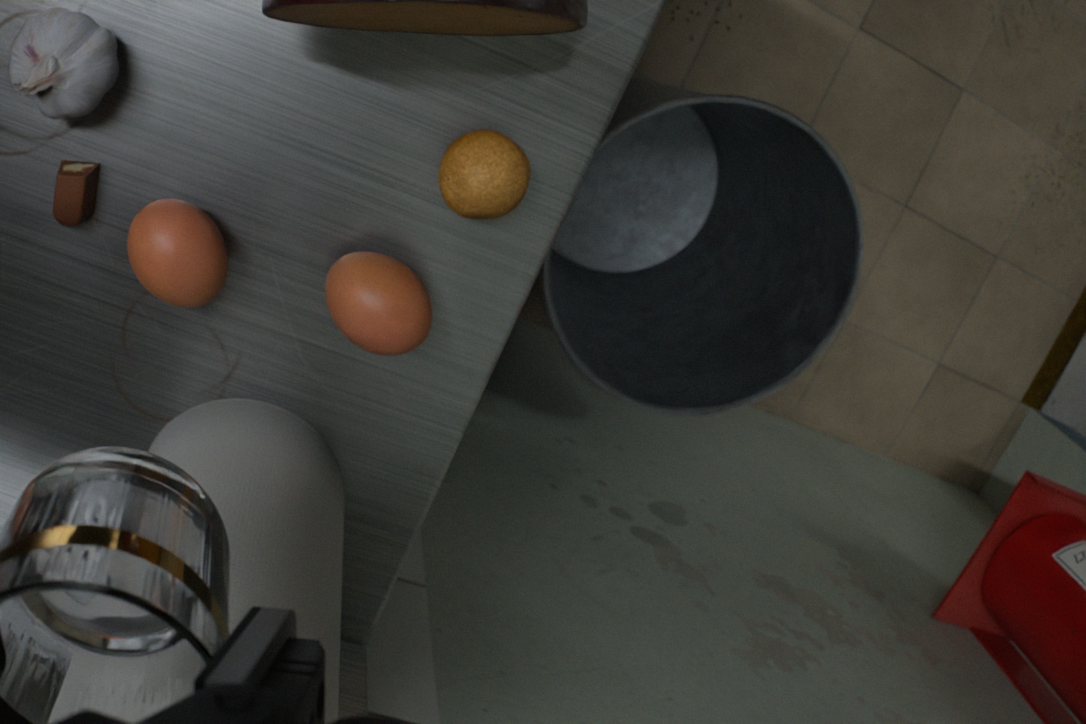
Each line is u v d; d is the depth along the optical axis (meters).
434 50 0.462
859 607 1.014
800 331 1.119
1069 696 0.885
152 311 0.490
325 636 0.394
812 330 1.102
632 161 1.375
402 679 0.599
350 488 0.544
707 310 1.277
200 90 0.452
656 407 1.074
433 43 0.461
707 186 1.405
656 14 0.471
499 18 0.384
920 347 1.564
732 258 1.316
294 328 0.505
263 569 0.388
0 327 0.479
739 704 0.745
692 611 0.856
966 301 1.545
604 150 1.364
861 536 1.222
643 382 1.120
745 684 0.777
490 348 0.525
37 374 0.492
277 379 0.514
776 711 0.757
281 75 0.456
